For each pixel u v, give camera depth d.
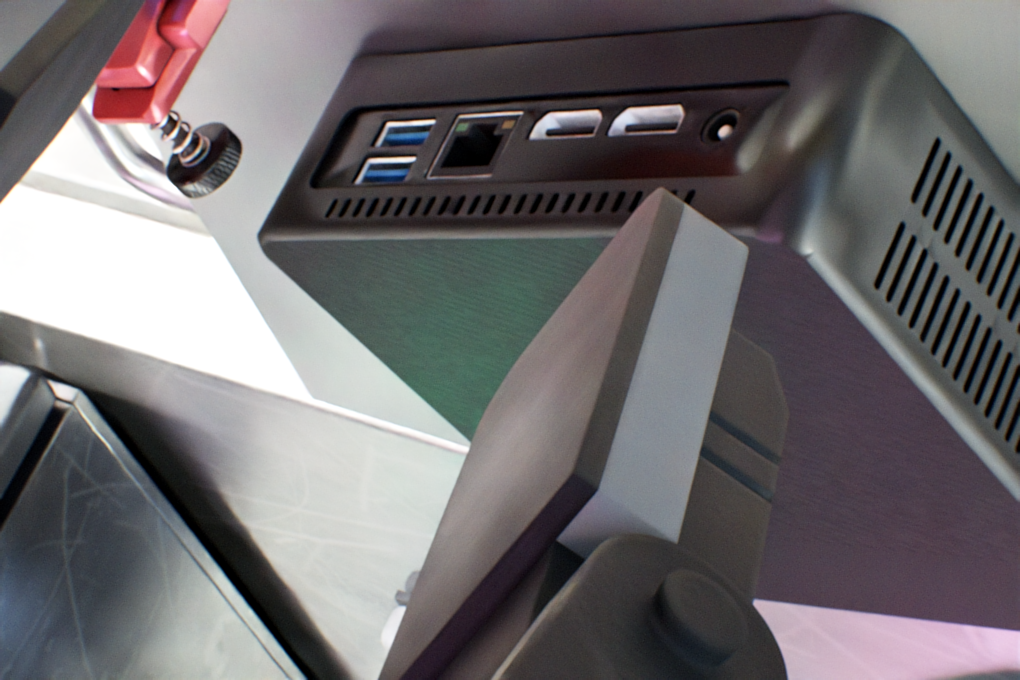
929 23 0.379
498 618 0.132
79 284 0.680
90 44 0.143
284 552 0.769
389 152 0.442
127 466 0.714
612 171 0.400
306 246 0.447
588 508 0.129
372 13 0.450
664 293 0.147
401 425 0.628
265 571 0.796
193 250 0.677
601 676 0.116
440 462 0.639
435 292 0.440
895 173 0.384
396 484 0.669
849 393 0.404
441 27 0.444
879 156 0.381
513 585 0.133
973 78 0.387
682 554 0.127
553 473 0.133
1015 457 0.409
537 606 0.126
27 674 0.695
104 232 0.687
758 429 0.151
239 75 0.495
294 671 0.845
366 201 0.437
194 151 0.411
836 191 0.374
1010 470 0.408
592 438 0.132
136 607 0.739
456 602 0.136
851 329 0.385
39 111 0.139
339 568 0.759
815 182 0.372
